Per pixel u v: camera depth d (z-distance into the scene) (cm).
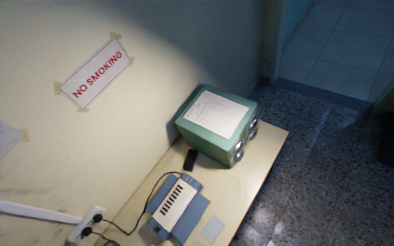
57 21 58.3
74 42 64.0
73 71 67.2
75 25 62.4
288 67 242.6
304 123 196.9
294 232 150.2
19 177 66.6
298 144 186.9
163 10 86.9
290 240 148.1
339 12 273.4
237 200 104.1
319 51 243.7
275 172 178.4
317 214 152.6
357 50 229.4
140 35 82.7
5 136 59.0
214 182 112.7
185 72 116.6
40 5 53.9
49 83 62.9
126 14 74.3
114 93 83.7
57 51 61.3
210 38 123.2
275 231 153.7
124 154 102.8
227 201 105.2
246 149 118.7
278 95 223.7
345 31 250.8
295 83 226.6
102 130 86.2
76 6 60.6
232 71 166.6
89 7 63.5
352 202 151.0
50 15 56.5
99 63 73.3
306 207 157.1
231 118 103.8
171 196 107.4
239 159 111.1
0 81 53.5
